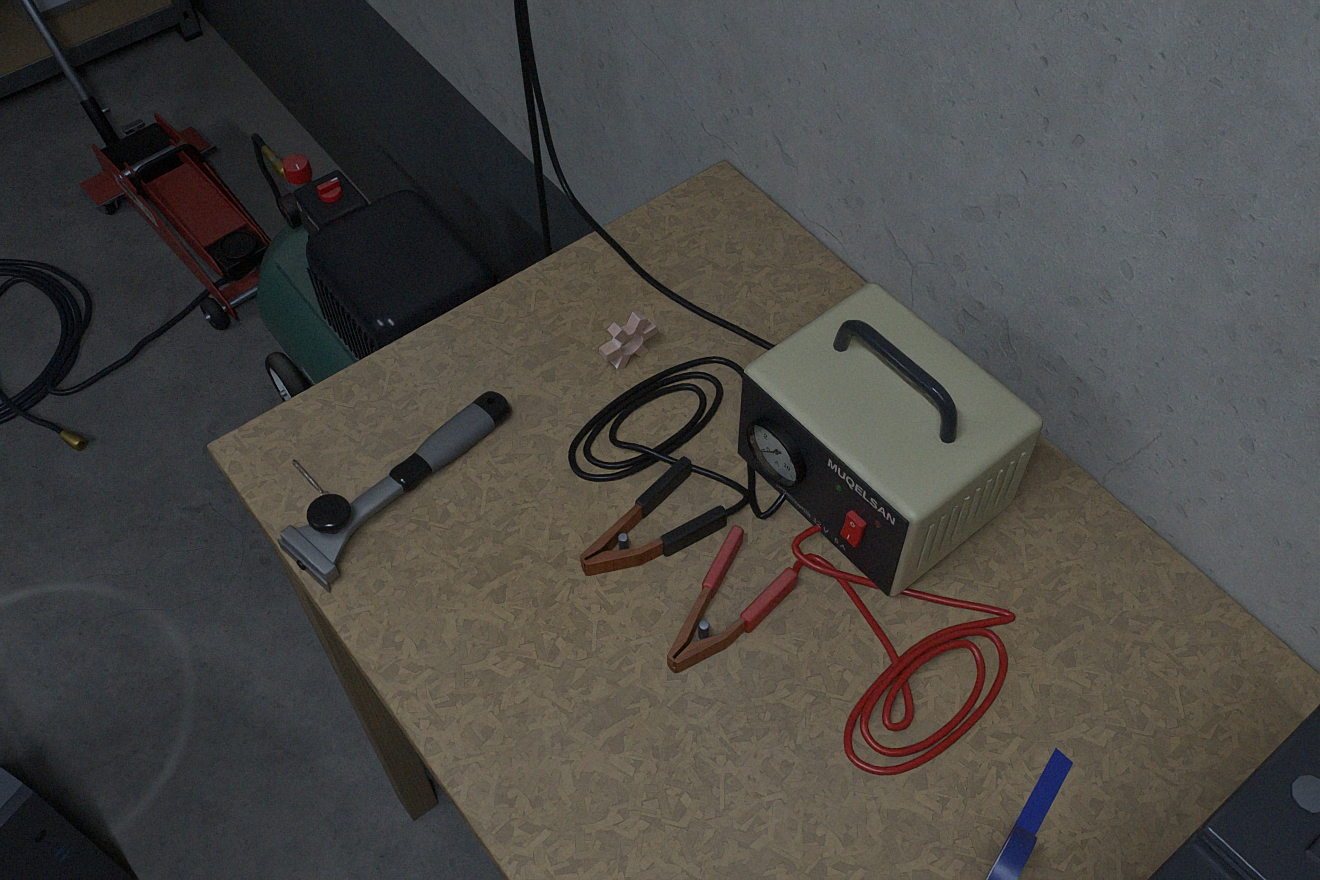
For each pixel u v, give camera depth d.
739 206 1.241
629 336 1.101
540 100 1.194
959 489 0.914
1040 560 1.018
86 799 1.773
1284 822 0.707
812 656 0.972
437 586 1.007
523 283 1.186
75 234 2.378
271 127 2.540
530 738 0.935
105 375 2.192
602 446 1.082
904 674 0.945
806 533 1.009
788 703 0.950
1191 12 0.762
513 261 1.951
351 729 1.829
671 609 0.995
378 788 1.780
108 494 2.055
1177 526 1.014
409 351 1.140
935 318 1.134
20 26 2.578
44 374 2.182
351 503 1.024
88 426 2.131
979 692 0.949
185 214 2.244
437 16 1.698
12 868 1.442
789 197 1.226
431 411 1.103
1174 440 0.966
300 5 2.151
